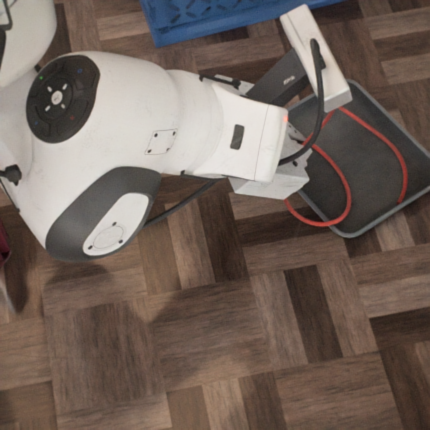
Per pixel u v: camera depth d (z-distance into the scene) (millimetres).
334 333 953
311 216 1023
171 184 1049
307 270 990
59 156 748
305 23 834
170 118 774
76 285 989
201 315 967
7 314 974
